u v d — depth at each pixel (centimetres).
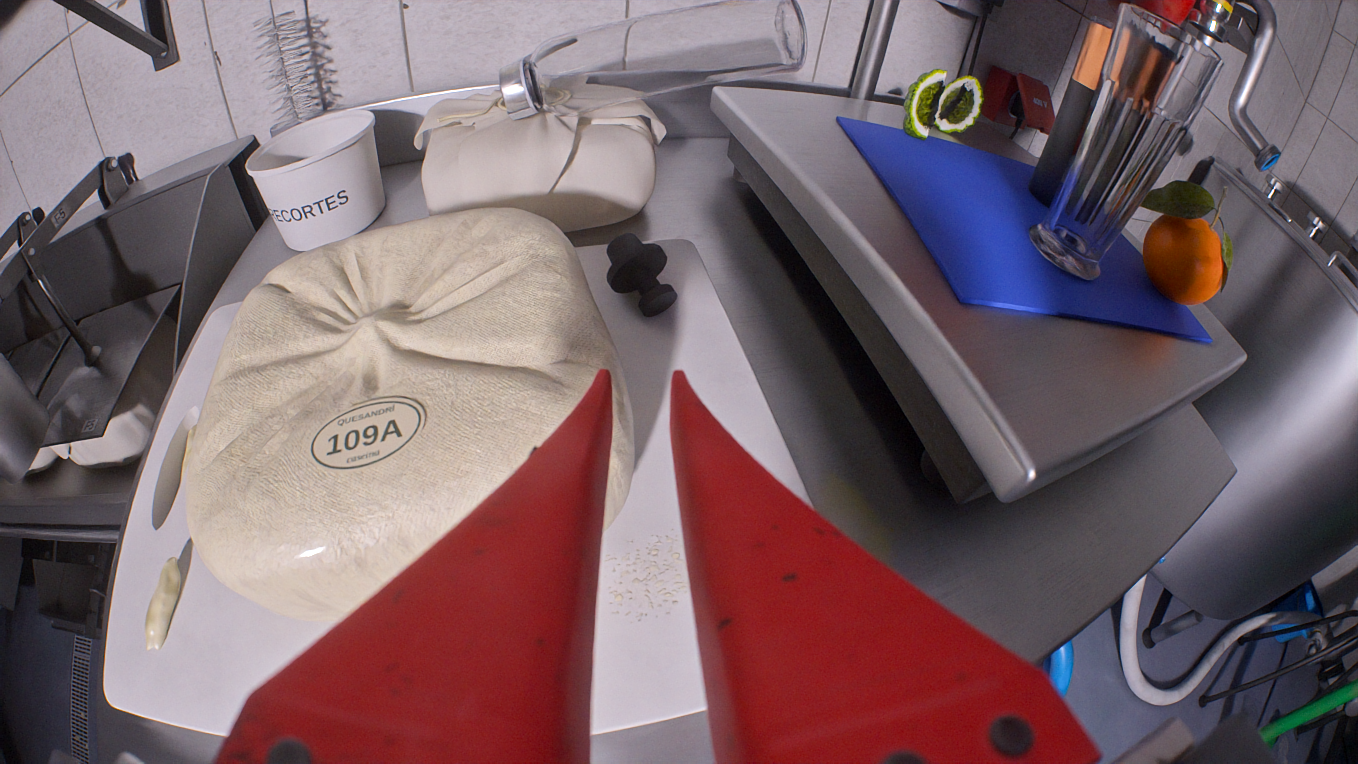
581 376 16.1
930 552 22.8
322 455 12.1
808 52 52.2
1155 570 85.9
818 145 35.0
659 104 50.7
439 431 13.5
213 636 12.2
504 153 29.8
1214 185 73.7
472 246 20.1
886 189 31.0
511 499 6.2
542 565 5.1
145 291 34.8
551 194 33.5
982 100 41.7
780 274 37.5
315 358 15.0
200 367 21.5
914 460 26.8
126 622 10.2
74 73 15.5
